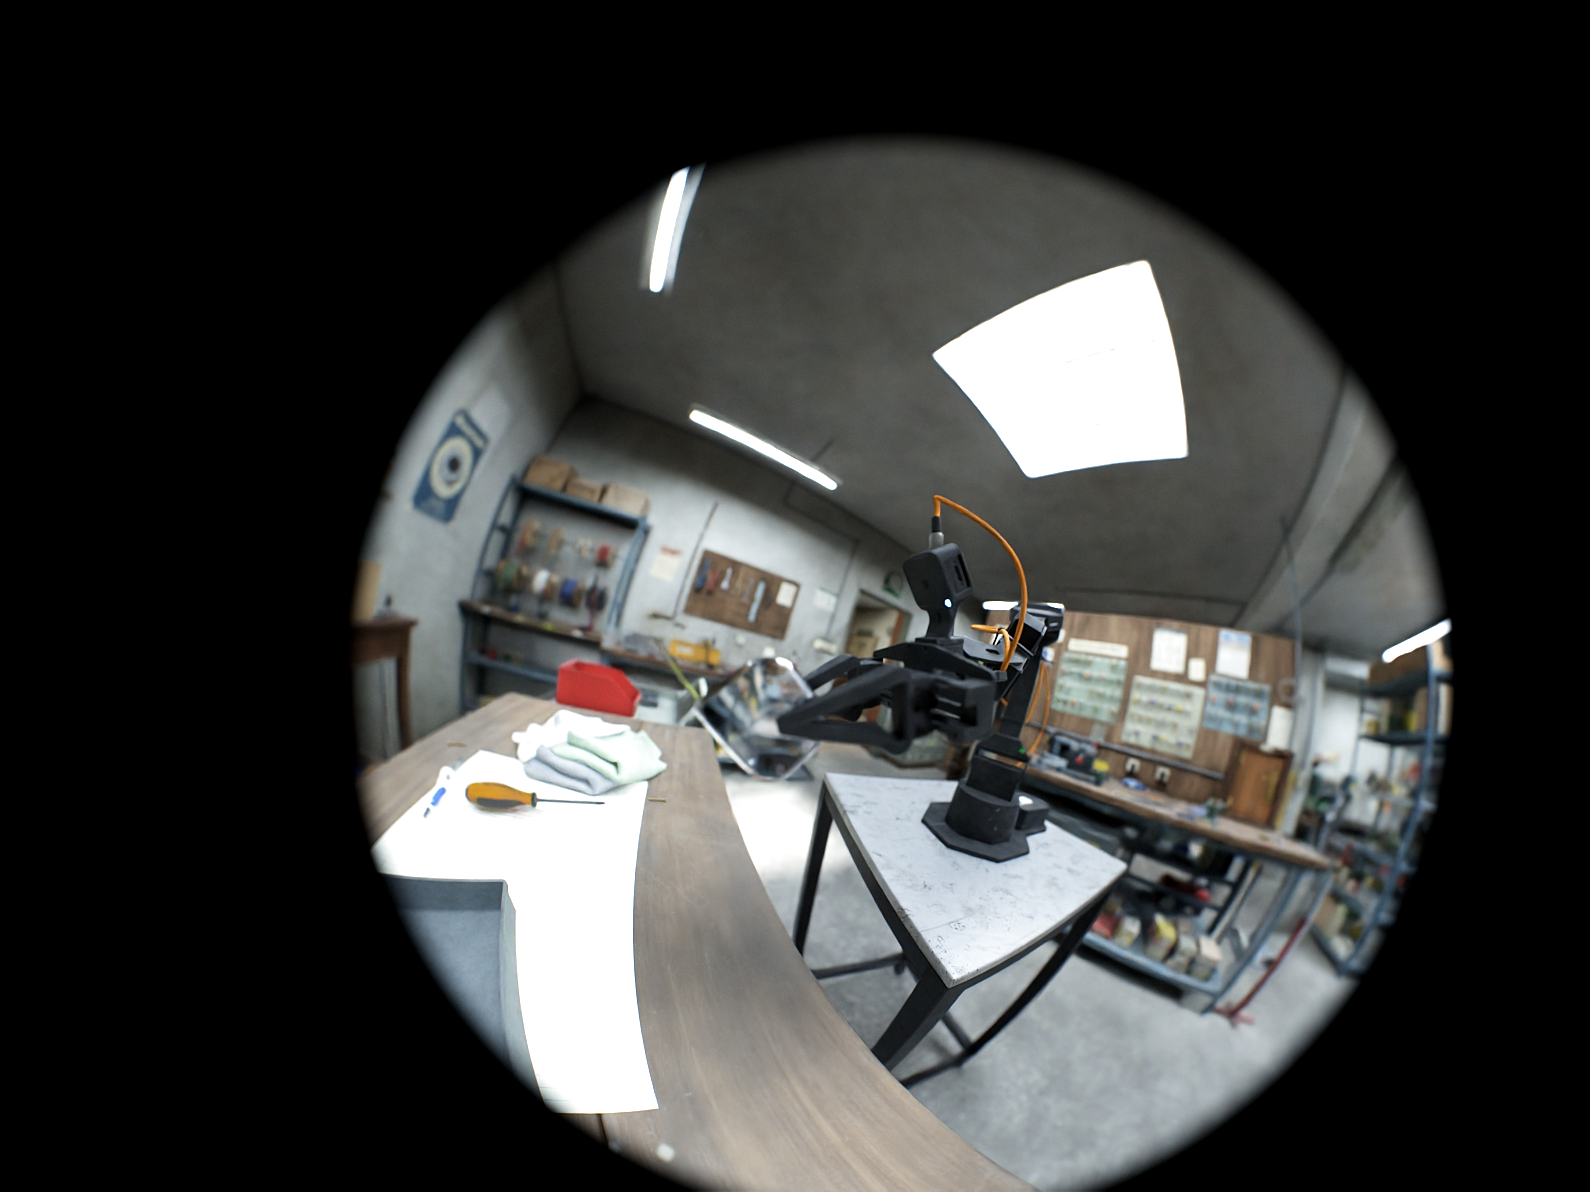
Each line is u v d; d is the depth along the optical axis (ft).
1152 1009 1.351
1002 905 0.867
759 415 4.783
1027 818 1.575
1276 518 2.182
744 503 6.985
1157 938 2.108
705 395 3.878
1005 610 7.417
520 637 3.362
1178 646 4.083
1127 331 1.643
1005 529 7.991
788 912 3.112
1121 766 4.593
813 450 6.150
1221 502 2.994
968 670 0.560
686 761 1.439
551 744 0.697
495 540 2.091
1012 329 2.595
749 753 0.446
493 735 0.539
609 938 0.309
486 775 0.371
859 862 1.146
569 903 0.309
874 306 2.059
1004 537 8.471
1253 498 2.310
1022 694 1.630
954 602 0.650
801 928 1.805
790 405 4.481
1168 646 4.247
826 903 3.545
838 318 2.299
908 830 1.381
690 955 0.406
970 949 0.630
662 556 5.828
